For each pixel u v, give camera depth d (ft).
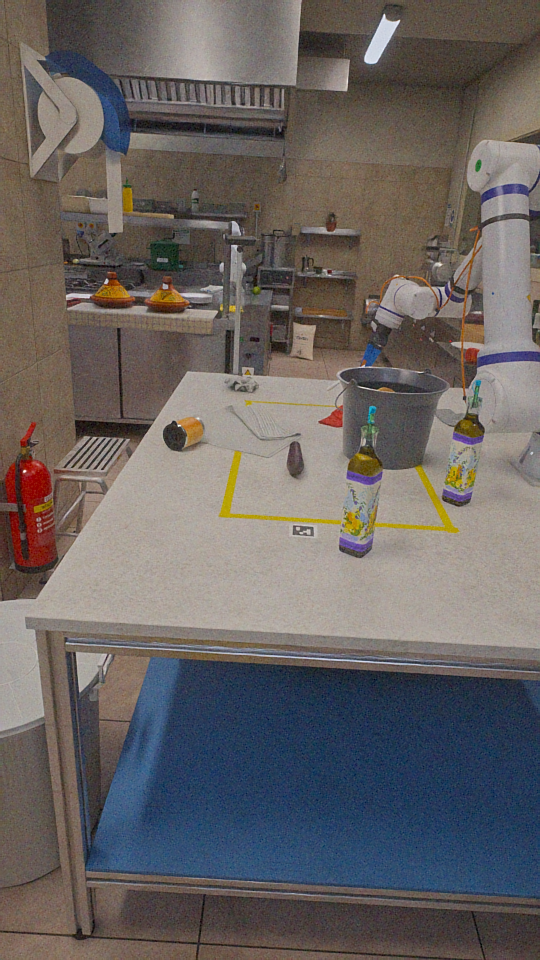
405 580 3.819
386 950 4.418
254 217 24.048
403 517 4.655
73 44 10.238
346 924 4.567
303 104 22.562
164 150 23.231
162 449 5.711
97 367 13.177
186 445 5.656
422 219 23.932
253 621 3.339
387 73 20.684
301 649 3.347
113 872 4.080
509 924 4.634
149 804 4.530
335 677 5.920
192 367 13.201
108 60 10.314
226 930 4.481
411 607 3.549
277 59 10.251
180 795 4.616
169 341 12.998
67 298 13.569
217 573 3.770
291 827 4.424
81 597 3.454
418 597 3.650
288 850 4.260
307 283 24.951
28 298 7.881
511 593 3.750
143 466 5.300
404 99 22.425
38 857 4.644
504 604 3.634
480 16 14.773
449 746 5.205
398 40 17.005
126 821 4.393
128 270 22.718
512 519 4.733
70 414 9.773
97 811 5.186
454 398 8.097
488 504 4.971
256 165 23.346
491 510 4.865
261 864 4.156
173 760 4.909
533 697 5.819
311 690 5.736
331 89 17.589
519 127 16.678
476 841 4.405
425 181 23.419
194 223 12.018
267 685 5.764
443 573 3.924
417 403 5.269
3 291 7.163
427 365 16.062
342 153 23.145
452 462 4.819
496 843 4.399
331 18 15.571
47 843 4.644
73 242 24.560
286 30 10.094
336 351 25.405
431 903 4.126
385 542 4.267
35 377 8.268
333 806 4.603
